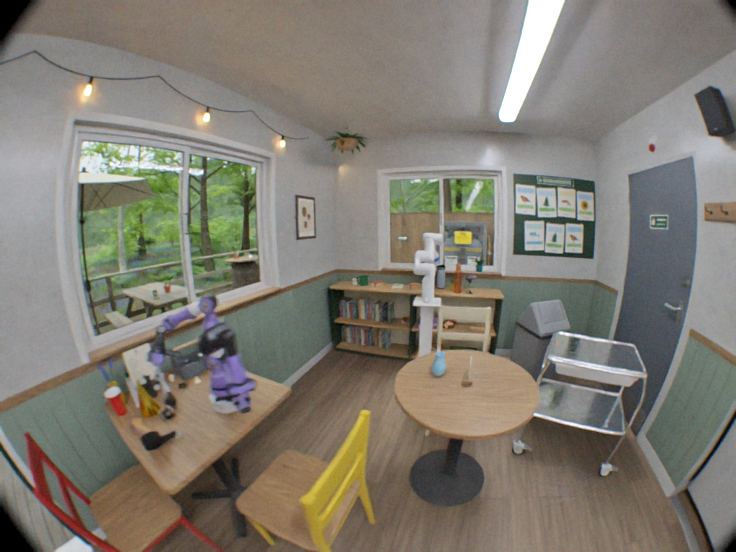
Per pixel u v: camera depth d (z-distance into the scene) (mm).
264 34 778
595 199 1943
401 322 2708
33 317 312
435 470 1180
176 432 589
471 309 1693
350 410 1828
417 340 2827
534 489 908
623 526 386
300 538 494
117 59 434
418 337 2817
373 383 2216
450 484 1061
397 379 1078
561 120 1590
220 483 960
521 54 849
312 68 1176
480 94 1469
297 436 1498
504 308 2473
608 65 686
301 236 2252
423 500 993
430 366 1178
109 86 473
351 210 2810
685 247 774
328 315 2832
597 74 813
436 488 1049
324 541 459
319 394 2027
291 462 852
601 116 1279
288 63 1082
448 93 1517
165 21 427
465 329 2443
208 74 975
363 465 753
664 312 972
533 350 1723
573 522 589
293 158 2038
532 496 864
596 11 371
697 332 620
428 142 2406
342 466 532
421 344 2057
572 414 1056
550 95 1252
